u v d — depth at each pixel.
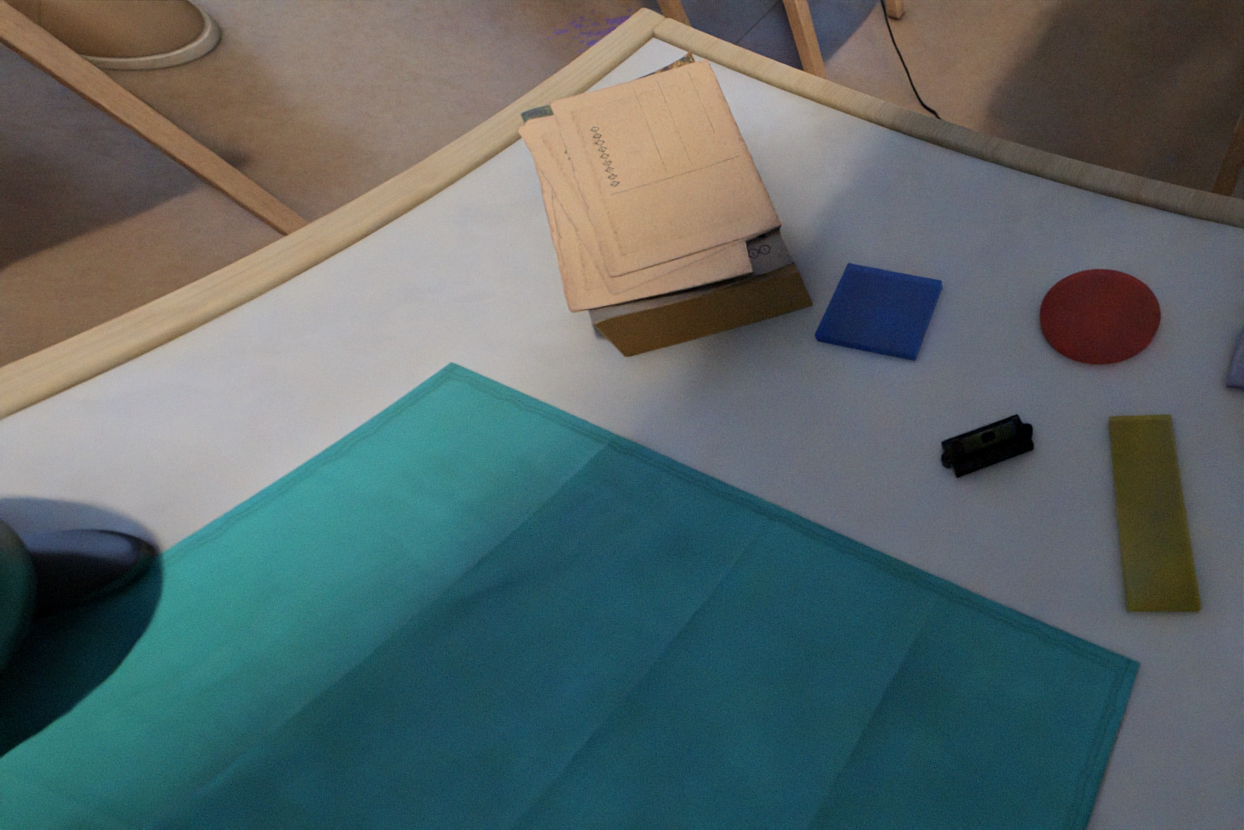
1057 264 0.269
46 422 0.227
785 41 1.336
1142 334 0.248
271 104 1.184
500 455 0.223
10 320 0.950
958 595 0.194
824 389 0.238
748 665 0.184
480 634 0.191
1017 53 1.312
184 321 0.246
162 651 0.191
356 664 0.188
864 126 0.315
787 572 0.199
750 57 0.334
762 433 0.228
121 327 0.243
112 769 0.177
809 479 0.218
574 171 0.259
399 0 1.341
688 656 0.186
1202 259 0.267
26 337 0.938
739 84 0.330
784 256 0.241
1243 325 0.248
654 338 0.243
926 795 0.165
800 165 0.302
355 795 0.171
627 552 0.204
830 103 0.321
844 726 0.174
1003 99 1.248
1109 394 0.234
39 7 1.140
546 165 0.262
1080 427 0.227
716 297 0.239
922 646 0.185
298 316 0.252
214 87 1.194
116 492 0.216
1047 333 0.250
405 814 0.168
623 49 0.335
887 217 0.285
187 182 1.088
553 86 0.319
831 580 0.197
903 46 1.330
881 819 0.163
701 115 0.269
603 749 0.174
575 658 0.187
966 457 0.215
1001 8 1.382
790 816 0.164
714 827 0.163
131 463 0.221
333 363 0.242
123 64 1.193
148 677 0.187
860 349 0.248
